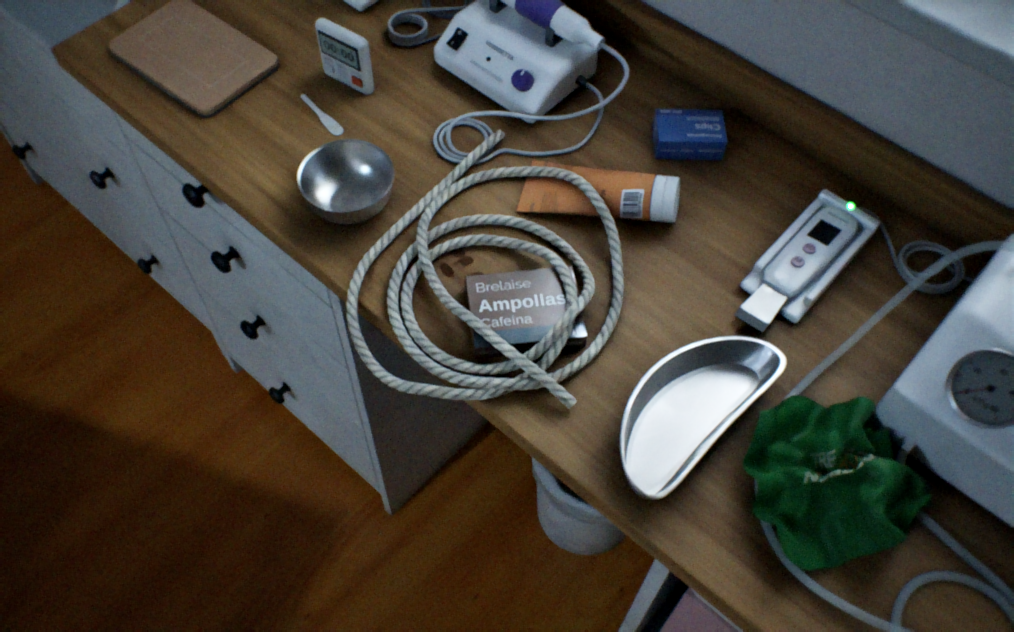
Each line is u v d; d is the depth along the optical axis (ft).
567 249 3.134
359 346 2.994
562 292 2.993
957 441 2.550
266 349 4.965
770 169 3.385
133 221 5.413
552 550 5.440
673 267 3.143
